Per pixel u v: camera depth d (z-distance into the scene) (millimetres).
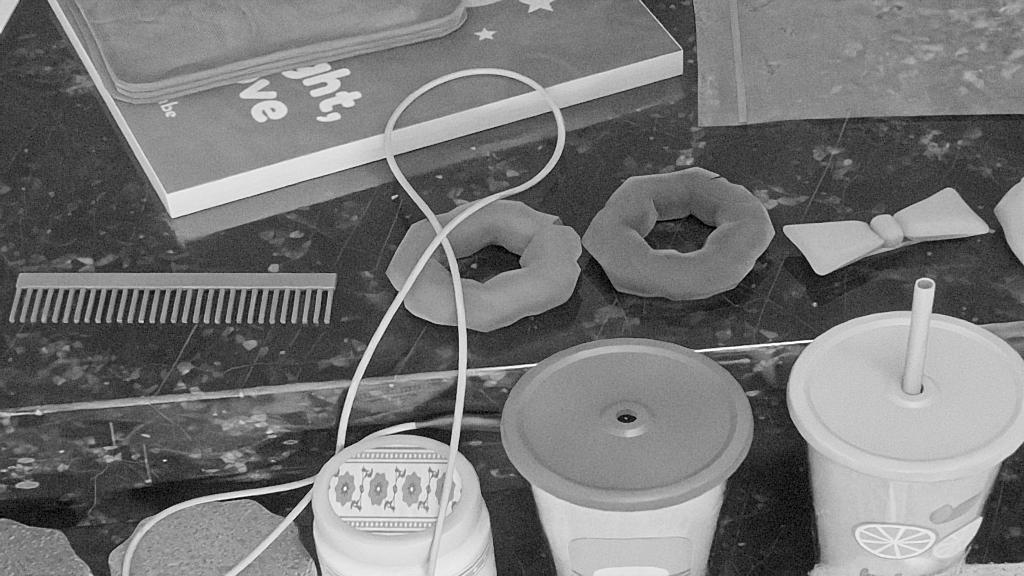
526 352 1147
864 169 1225
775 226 1199
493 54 1270
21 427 1144
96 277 1189
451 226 1165
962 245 1185
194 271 1194
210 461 1231
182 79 1245
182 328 1167
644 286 1154
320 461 1239
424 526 1122
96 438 1157
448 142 1252
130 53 1263
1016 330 1149
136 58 1261
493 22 1288
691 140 1246
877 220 1175
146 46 1264
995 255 1179
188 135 1235
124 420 1146
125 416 1144
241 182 1219
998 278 1168
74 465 1223
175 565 1205
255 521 1223
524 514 1265
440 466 1147
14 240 1215
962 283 1167
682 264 1150
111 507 1258
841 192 1214
